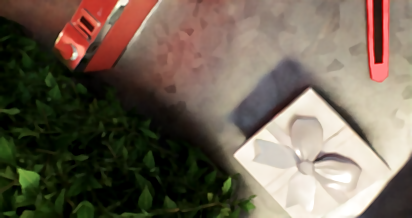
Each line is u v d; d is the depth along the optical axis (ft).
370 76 0.808
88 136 0.843
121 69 1.080
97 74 1.120
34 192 0.654
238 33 0.914
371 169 0.749
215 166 1.017
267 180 0.848
